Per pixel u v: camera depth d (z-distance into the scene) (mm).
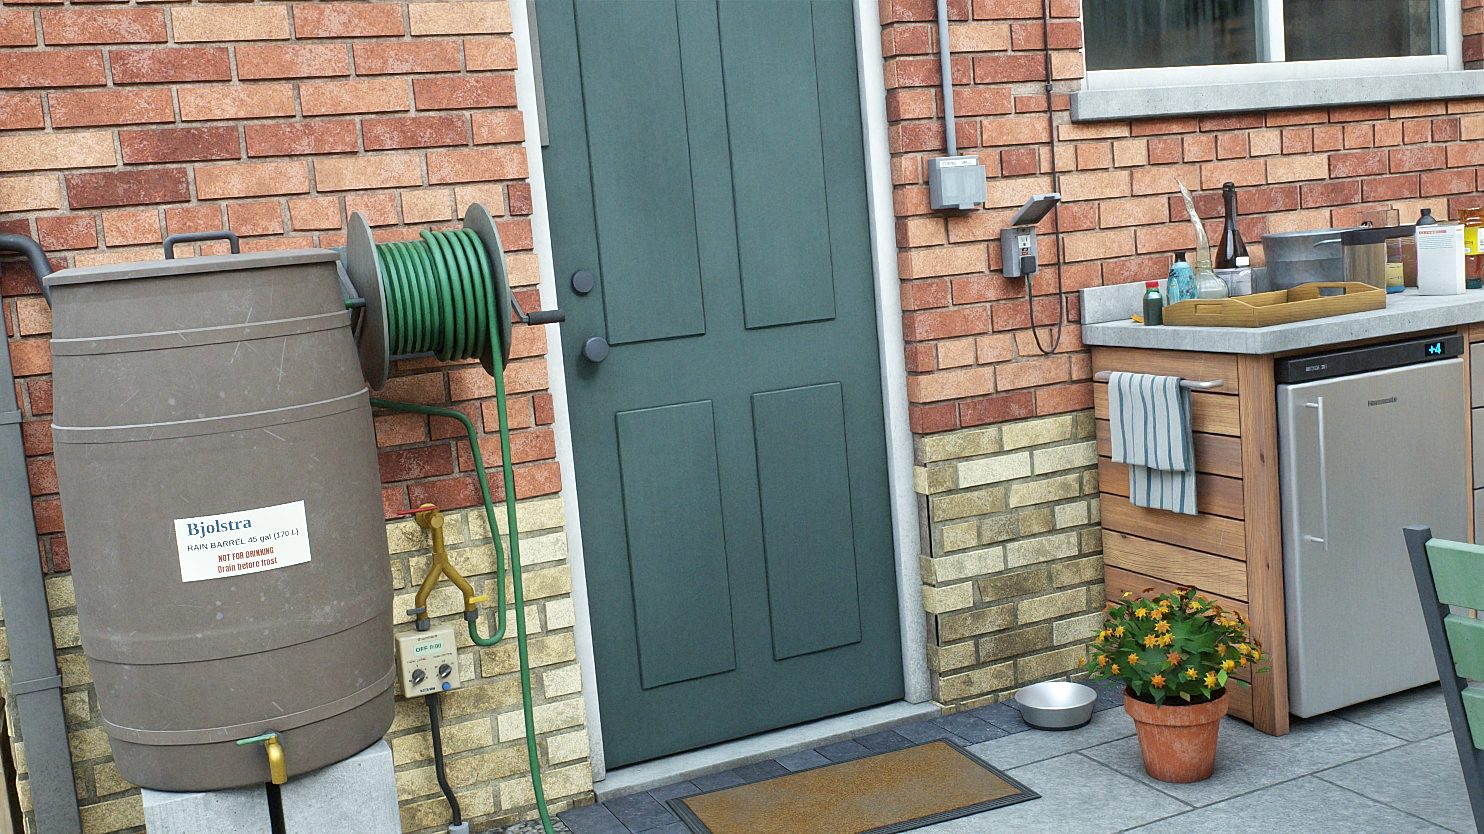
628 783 3302
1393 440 3315
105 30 2733
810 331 3490
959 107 3507
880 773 3255
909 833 2953
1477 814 1652
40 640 2715
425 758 3096
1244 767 3137
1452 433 3392
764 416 3451
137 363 2294
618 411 3306
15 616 2694
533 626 3171
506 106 3060
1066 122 3646
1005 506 3659
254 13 2837
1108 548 3757
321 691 2432
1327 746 3212
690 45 3307
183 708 2358
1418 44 4402
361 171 2944
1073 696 3580
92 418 2318
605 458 3302
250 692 2367
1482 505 3502
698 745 3455
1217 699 3042
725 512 3436
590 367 3270
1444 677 1603
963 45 3498
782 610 3512
